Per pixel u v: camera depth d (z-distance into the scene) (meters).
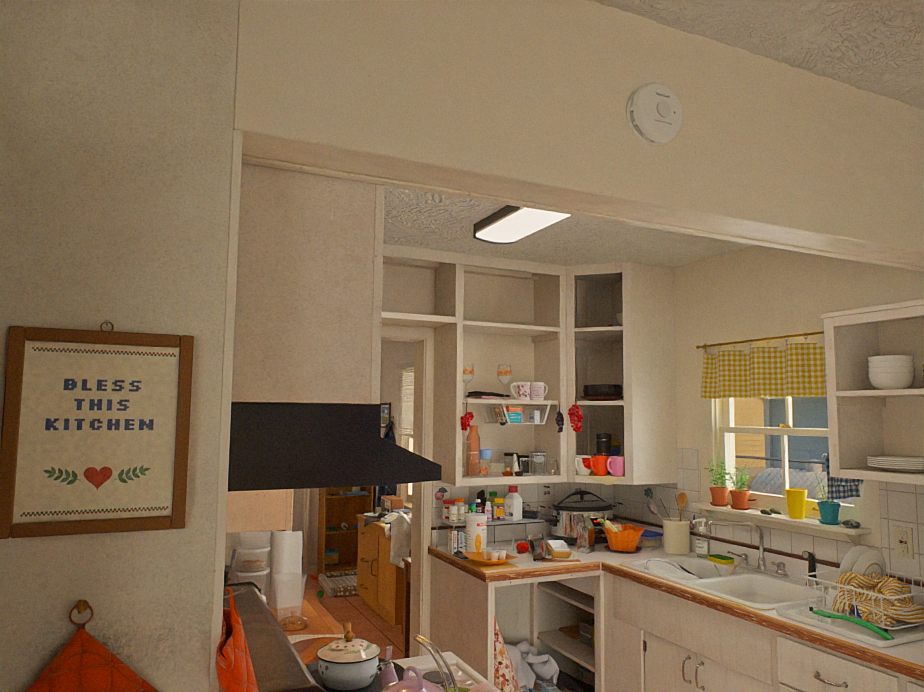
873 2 1.360
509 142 1.248
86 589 0.903
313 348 1.194
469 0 1.236
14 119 0.913
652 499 3.847
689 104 1.451
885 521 2.634
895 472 2.368
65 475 0.900
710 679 2.659
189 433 0.974
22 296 0.900
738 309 3.358
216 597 0.971
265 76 1.064
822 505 2.788
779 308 3.138
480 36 1.240
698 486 3.536
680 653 2.813
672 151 1.419
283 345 1.173
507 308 3.952
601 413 4.155
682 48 1.456
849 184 1.660
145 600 0.932
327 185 1.230
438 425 3.623
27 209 0.911
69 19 0.951
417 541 3.660
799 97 1.607
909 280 2.602
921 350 2.544
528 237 3.183
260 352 1.155
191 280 0.992
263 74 1.063
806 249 1.725
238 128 1.040
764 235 1.617
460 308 3.481
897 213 1.734
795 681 2.280
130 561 0.928
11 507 0.862
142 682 0.912
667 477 3.650
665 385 3.697
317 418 1.197
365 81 1.136
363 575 5.690
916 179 1.782
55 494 0.893
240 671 0.937
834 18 1.407
